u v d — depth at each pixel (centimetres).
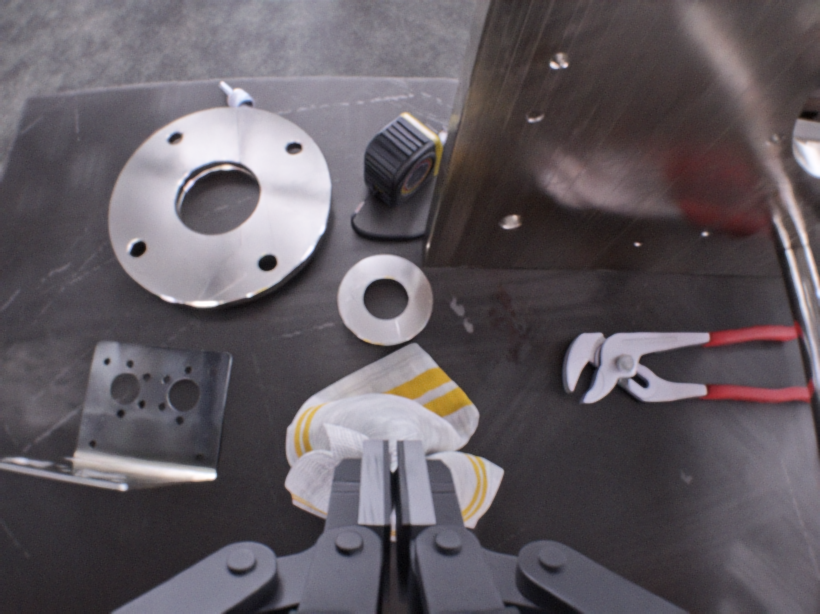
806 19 13.1
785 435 32.9
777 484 31.5
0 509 25.5
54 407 28.2
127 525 26.5
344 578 7.3
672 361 33.9
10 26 115.0
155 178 32.4
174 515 27.1
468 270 34.6
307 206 32.8
